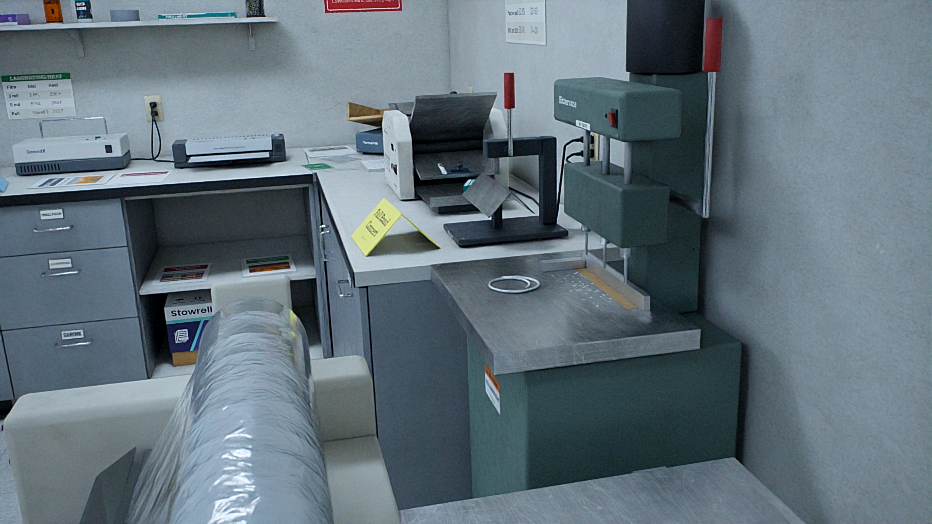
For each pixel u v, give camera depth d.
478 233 2.247
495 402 1.774
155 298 3.750
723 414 1.656
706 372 1.621
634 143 1.740
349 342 2.542
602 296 1.725
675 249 1.738
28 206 3.134
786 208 1.498
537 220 2.368
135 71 3.781
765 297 1.591
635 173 1.716
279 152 3.617
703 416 1.646
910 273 1.215
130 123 3.834
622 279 1.732
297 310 4.180
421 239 2.293
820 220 1.407
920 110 1.167
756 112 1.562
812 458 1.493
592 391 1.573
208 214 4.012
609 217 1.633
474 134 2.900
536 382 1.540
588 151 1.807
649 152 1.675
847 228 1.342
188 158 3.537
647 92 1.499
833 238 1.378
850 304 1.352
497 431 1.783
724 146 1.684
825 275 1.408
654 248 1.726
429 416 2.164
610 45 2.188
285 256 3.732
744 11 1.568
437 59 4.080
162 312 3.918
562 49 2.541
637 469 1.643
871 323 1.307
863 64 1.270
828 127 1.364
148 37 3.757
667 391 1.611
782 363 1.556
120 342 3.346
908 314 1.227
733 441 1.679
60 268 3.217
